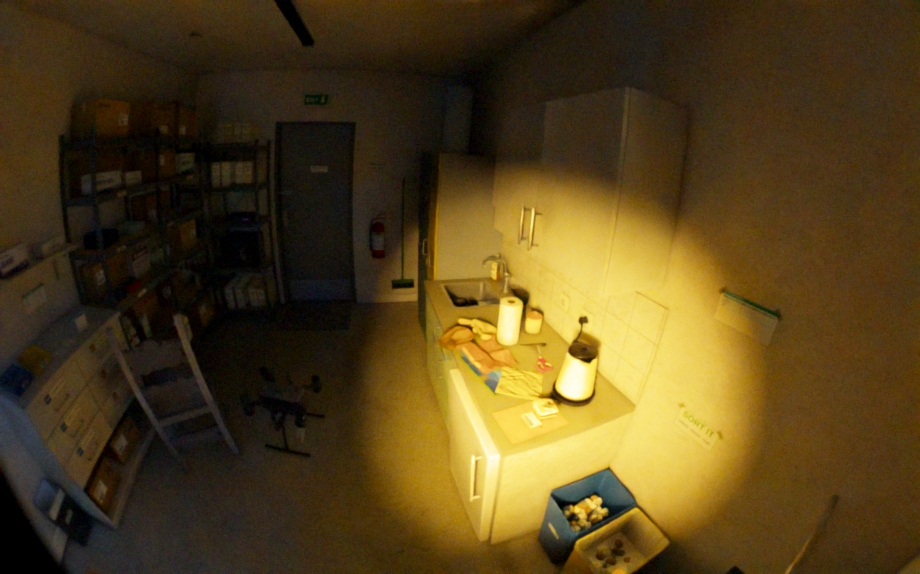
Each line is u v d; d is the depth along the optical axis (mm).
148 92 1394
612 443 1136
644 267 976
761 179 694
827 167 505
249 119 2586
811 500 367
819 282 528
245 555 605
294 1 1253
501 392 1168
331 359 2424
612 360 1263
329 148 3098
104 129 781
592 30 1350
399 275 3668
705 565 574
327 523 1005
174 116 1574
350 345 2689
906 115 275
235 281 2702
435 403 2146
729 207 800
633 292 1173
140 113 1200
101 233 814
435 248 2235
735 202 779
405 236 3593
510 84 2272
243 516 818
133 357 710
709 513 667
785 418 546
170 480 731
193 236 2110
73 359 416
